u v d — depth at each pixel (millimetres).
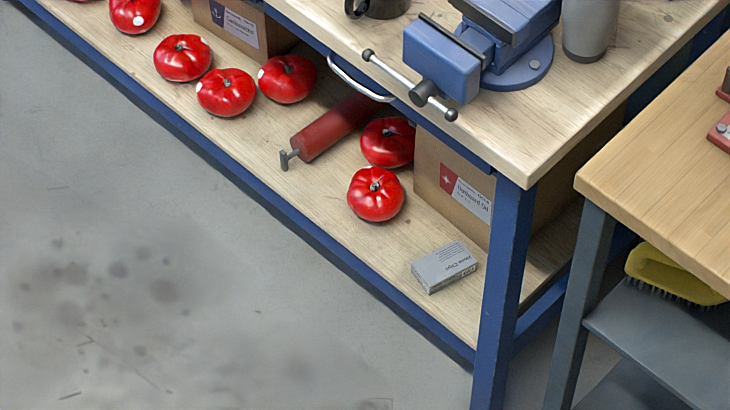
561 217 2703
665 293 2243
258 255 2949
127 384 2789
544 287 2907
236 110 2791
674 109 2016
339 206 2717
